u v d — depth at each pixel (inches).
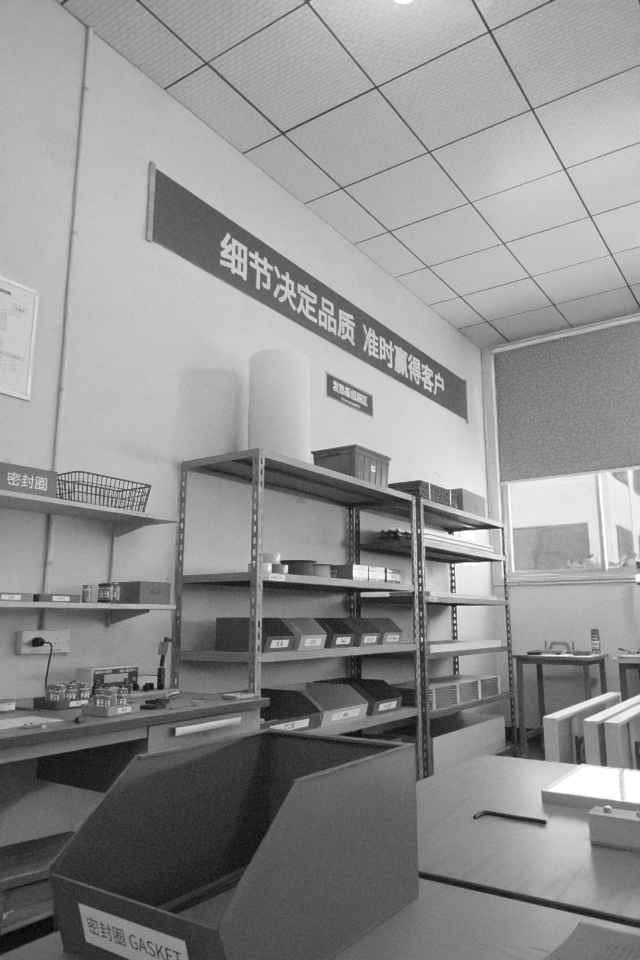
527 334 257.81
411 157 158.67
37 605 91.63
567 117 146.08
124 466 119.37
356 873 24.61
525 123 147.81
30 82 112.40
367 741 29.95
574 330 248.28
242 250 152.68
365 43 127.22
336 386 179.52
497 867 31.40
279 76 135.06
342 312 185.54
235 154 155.37
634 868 31.24
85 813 105.59
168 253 134.18
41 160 112.45
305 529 161.19
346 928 23.76
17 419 103.68
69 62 119.47
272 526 151.18
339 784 24.38
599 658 213.37
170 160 137.62
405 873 27.36
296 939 21.56
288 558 154.60
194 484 132.88
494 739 193.59
